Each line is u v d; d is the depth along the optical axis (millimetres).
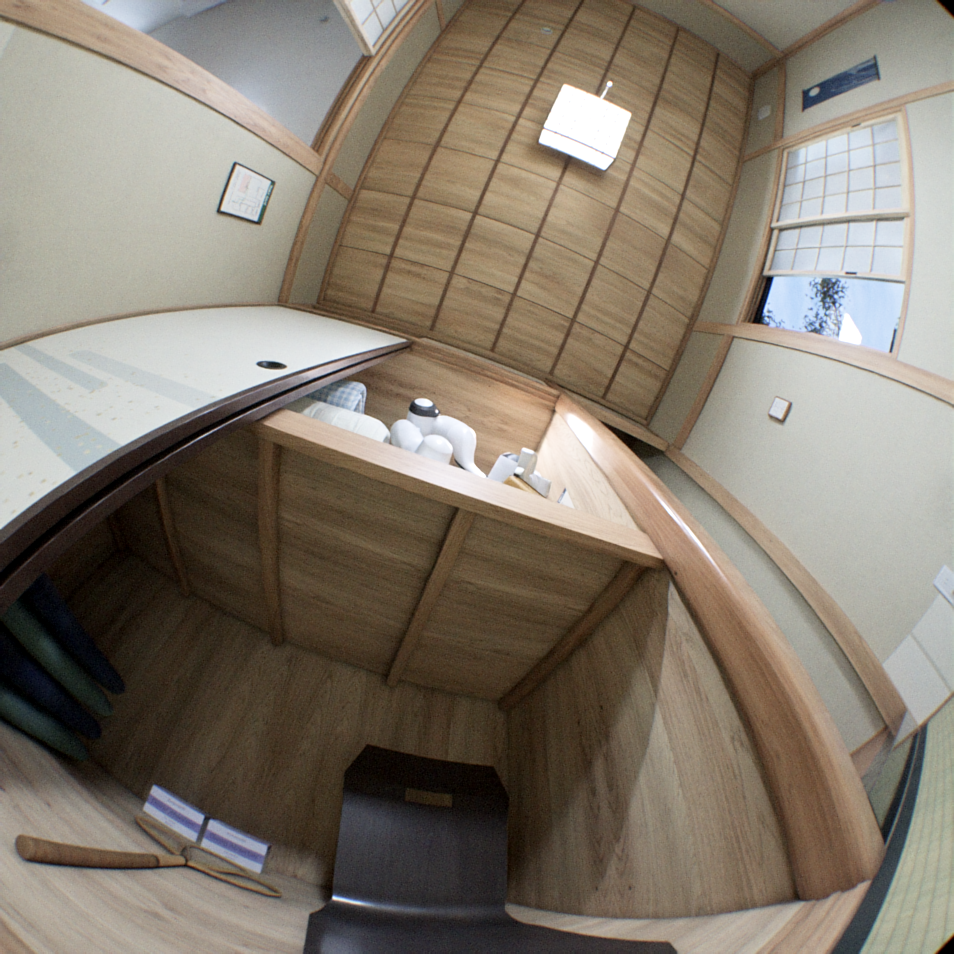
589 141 1110
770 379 1123
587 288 1856
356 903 194
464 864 329
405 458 579
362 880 247
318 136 1006
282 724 684
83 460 171
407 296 1968
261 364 551
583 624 753
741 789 188
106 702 297
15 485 94
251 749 569
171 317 704
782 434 1018
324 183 1246
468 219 1707
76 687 215
